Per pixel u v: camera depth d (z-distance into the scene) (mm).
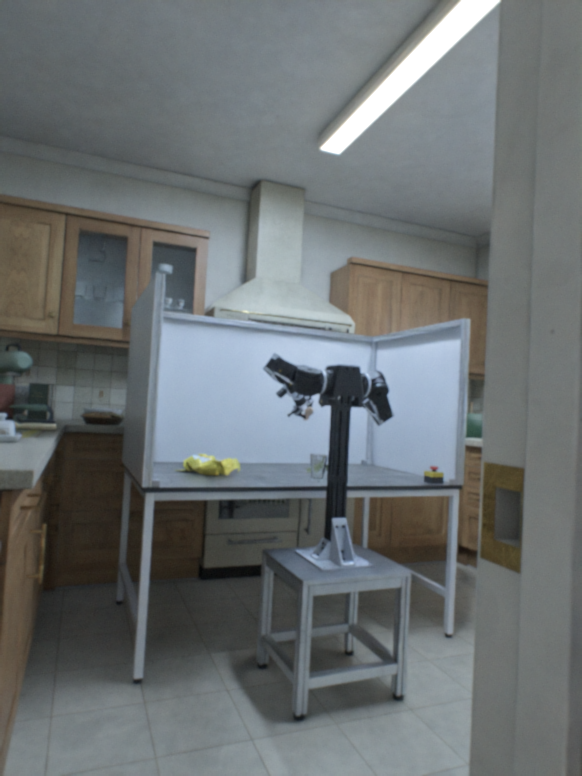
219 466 2396
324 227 4049
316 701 1886
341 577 1833
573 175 267
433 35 2039
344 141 2874
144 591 1950
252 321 3318
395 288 3900
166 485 2018
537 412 278
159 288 1978
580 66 267
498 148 335
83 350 3389
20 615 1436
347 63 2357
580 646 255
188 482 2126
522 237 311
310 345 3161
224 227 3756
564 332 266
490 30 2110
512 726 295
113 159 3416
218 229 3740
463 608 2890
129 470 2370
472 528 3621
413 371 2939
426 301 4001
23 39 2315
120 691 1882
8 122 3030
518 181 317
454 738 1713
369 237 4195
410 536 3609
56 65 2484
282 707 1837
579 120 265
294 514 3265
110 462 2897
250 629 2467
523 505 284
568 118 272
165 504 3003
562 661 255
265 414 3044
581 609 255
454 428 2595
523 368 304
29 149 3281
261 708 1824
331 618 2650
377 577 1885
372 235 4206
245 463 2954
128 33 2241
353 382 2020
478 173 3343
